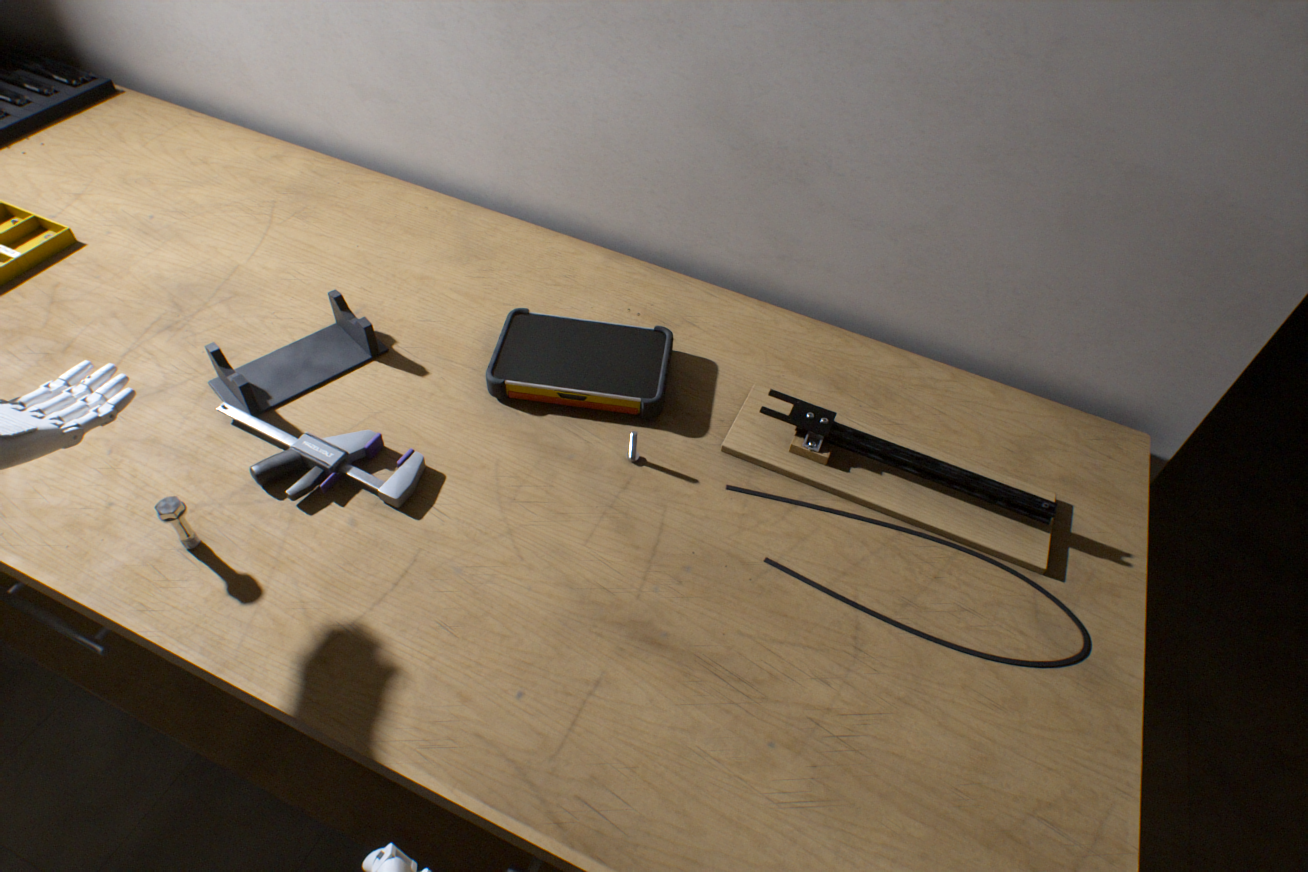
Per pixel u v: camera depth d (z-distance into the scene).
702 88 1.030
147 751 1.521
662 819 0.698
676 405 1.035
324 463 0.894
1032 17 0.830
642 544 0.888
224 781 1.498
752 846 0.689
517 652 0.790
